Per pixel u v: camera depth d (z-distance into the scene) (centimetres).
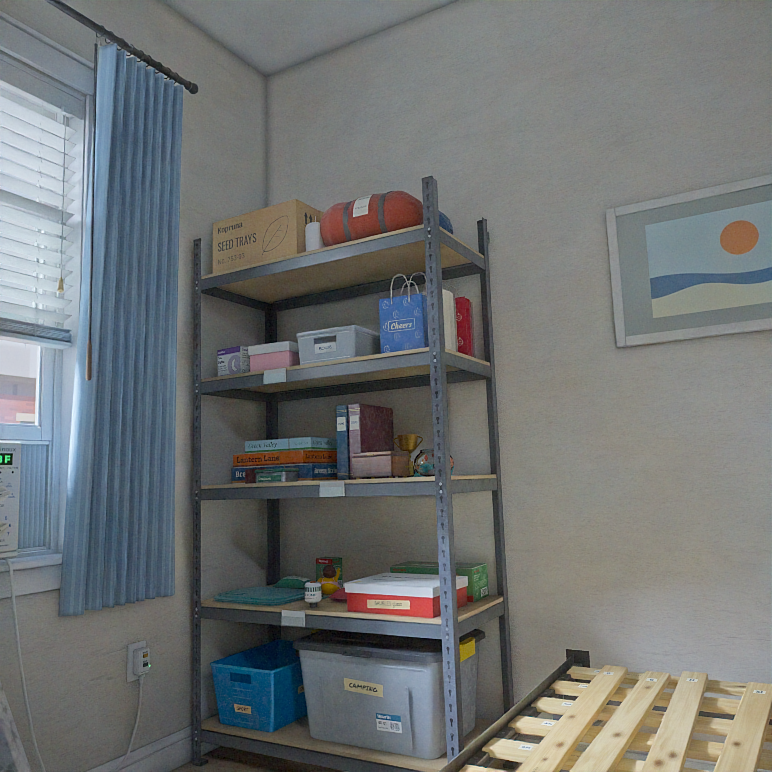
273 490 229.2
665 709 176.6
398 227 220.8
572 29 243.9
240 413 277.6
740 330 206.0
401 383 258.5
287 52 296.3
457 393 251.9
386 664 205.8
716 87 218.4
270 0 264.0
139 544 216.7
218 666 234.8
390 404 265.2
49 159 220.7
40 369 214.6
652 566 213.8
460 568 224.6
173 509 227.0
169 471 227.3
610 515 221.4
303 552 278.2
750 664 198.5
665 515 213.4
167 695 232.9
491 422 239.7
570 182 238.8
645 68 230.0
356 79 288.5
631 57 232.7
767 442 201.9
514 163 249.8
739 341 208.1
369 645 213.6
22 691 190.6
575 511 226.9
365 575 263.2
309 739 218.0
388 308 221.9
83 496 199.4
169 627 236.4
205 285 253.8
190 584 246.4
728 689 180.6
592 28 240.4
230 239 257.3
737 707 166.0
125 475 212.7
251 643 270.3
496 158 253.5
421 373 249.7
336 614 212.8
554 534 229.6
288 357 238.8
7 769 101.2
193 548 243.5
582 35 241.9
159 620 233.1
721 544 205.1
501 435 242.0
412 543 254.8
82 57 228.3
